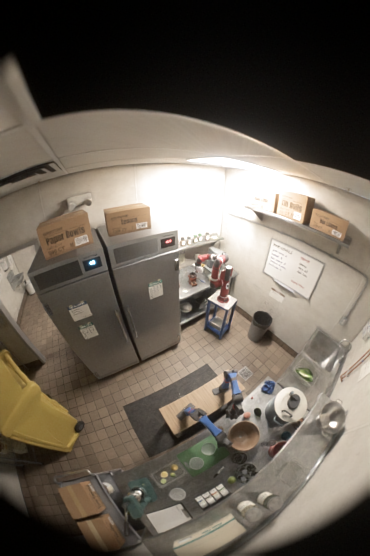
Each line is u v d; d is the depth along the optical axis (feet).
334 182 3.283
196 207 8.658
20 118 0.373
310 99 0.383
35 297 12.139
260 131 1.229
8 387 2.463
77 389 6.419
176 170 6.950
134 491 1.464
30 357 6.443
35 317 10.133
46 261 3.813
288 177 5.668
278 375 7.346
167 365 8.255
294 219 5.361
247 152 2.780
